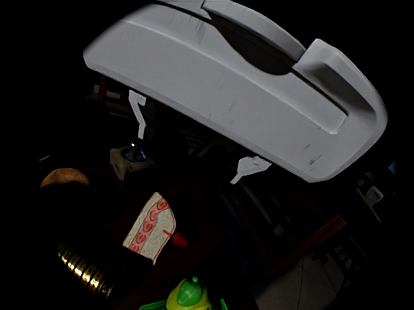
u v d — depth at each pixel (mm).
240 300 255
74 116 307
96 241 231
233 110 92
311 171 109
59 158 298
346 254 1717
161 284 228
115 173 317
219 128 102
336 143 92
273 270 426
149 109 124
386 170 5671
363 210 960
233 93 86
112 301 180
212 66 79
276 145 102
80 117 327
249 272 1087
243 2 3275
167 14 67
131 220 287
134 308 186
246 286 280
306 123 88
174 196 377
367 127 77
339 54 55
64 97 248
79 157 336
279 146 102
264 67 77
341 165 97
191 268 267
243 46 72
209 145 2374
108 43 77
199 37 73
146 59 81
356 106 73
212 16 64
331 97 76
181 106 97
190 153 1976
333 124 87
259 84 83
